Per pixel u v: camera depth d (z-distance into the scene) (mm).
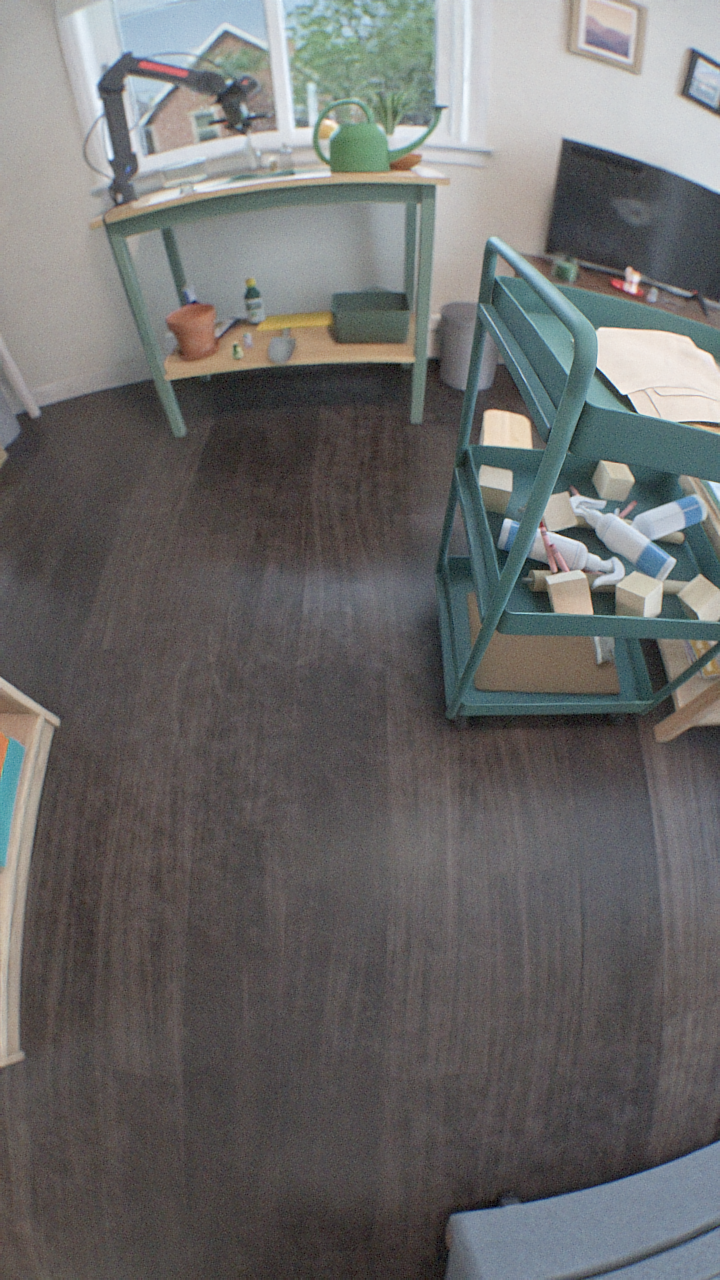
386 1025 689
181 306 1282
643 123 540
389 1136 585
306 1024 696
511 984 705
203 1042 680
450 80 631
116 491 1321
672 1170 397
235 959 753
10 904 733
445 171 898
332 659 1013
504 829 835
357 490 1242
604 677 861
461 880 800
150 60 350
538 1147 541
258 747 934
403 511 1198
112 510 1281
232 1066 659
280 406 1465
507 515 681
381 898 795
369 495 1231
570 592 536
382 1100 621
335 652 1020
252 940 769
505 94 595
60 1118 578
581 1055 622
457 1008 695
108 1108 602
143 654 1045
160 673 1021
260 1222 489
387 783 890
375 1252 446
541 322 459
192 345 1179
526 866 801
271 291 1355
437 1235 459
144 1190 512
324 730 944
